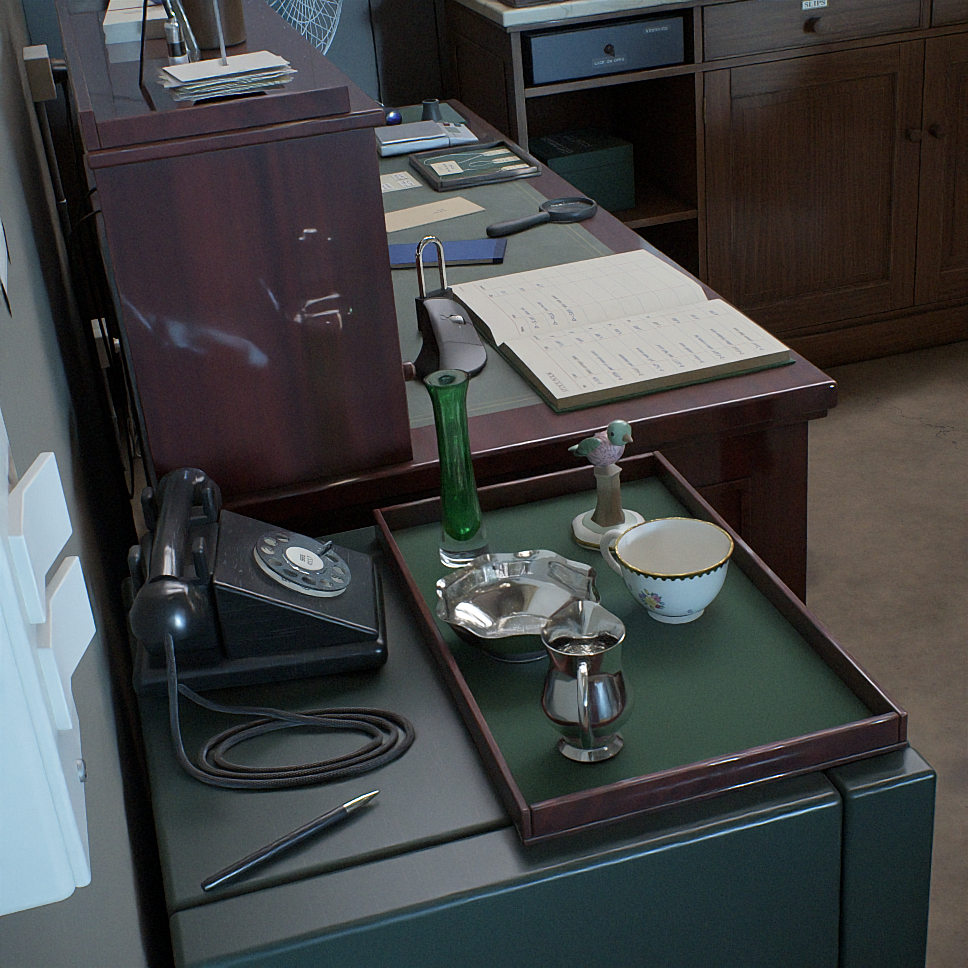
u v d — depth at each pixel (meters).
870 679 1.080
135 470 3.349
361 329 1.440
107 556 1.700
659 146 3.421
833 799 1.017
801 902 1.046
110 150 1.301
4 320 0.897
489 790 1.052
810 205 3.354
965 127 3.381
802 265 3.411
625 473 1.433
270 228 1.375
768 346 1.658
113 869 0.865
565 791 1.034
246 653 1.175
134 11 1.833
